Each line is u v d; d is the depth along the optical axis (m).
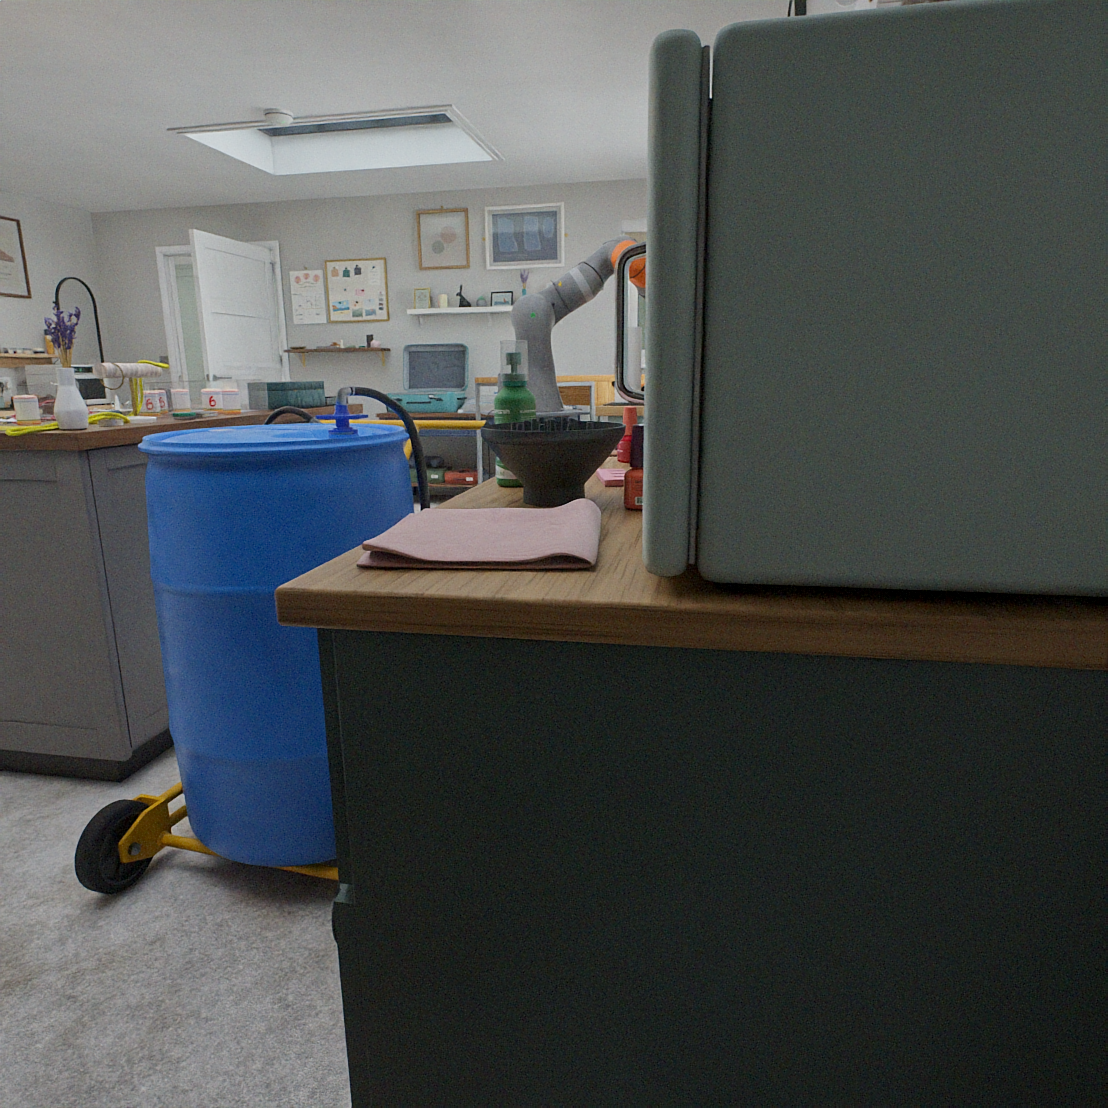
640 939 0.461
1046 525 0.373
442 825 0.471
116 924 1.480
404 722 0.460
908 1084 0.448
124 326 6.848
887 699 0.400
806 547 0.398
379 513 1.452
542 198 5.921
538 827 0.458
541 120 4.390
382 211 6.180
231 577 1.348
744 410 0.388
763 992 0.453
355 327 6.438
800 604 0.399
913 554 0.388
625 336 0.558
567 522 0.549
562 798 0.450
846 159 0.355
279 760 1.423
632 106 4.178
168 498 1.363
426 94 3.951
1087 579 0.375
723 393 0.389
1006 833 0.404
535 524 0.570
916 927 0.425
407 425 1.588
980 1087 0.440
